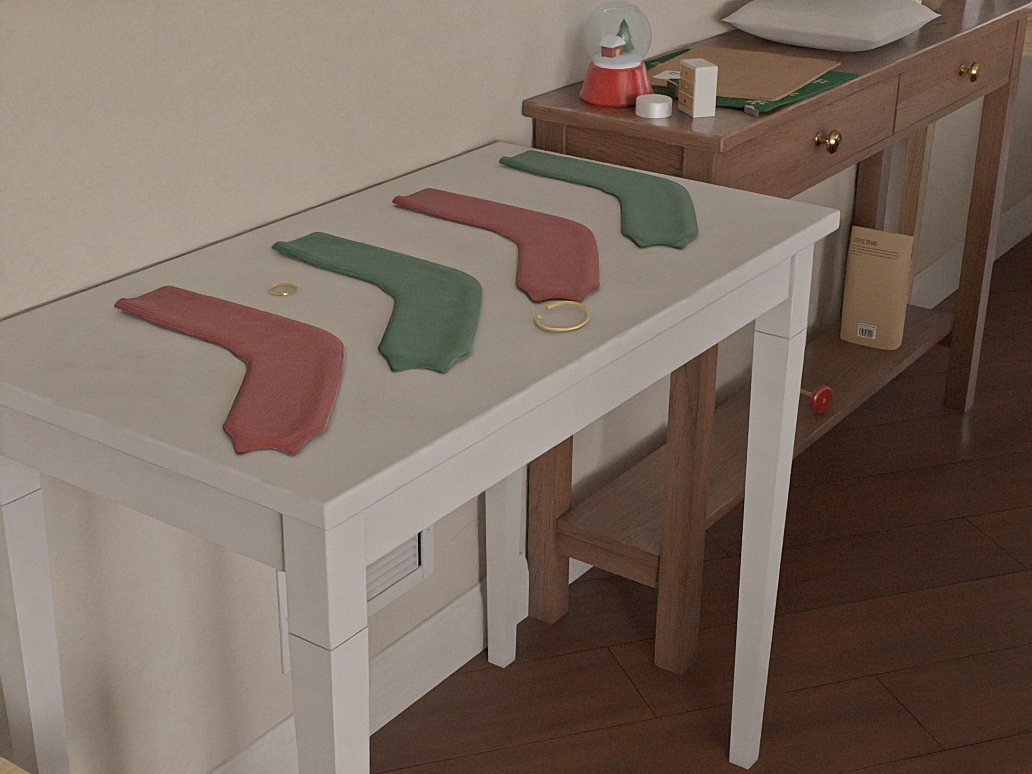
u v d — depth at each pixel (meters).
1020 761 2.111
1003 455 2.948
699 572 2.249
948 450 2.964
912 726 2.179
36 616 1.511
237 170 1.691
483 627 2.324
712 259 1.646
